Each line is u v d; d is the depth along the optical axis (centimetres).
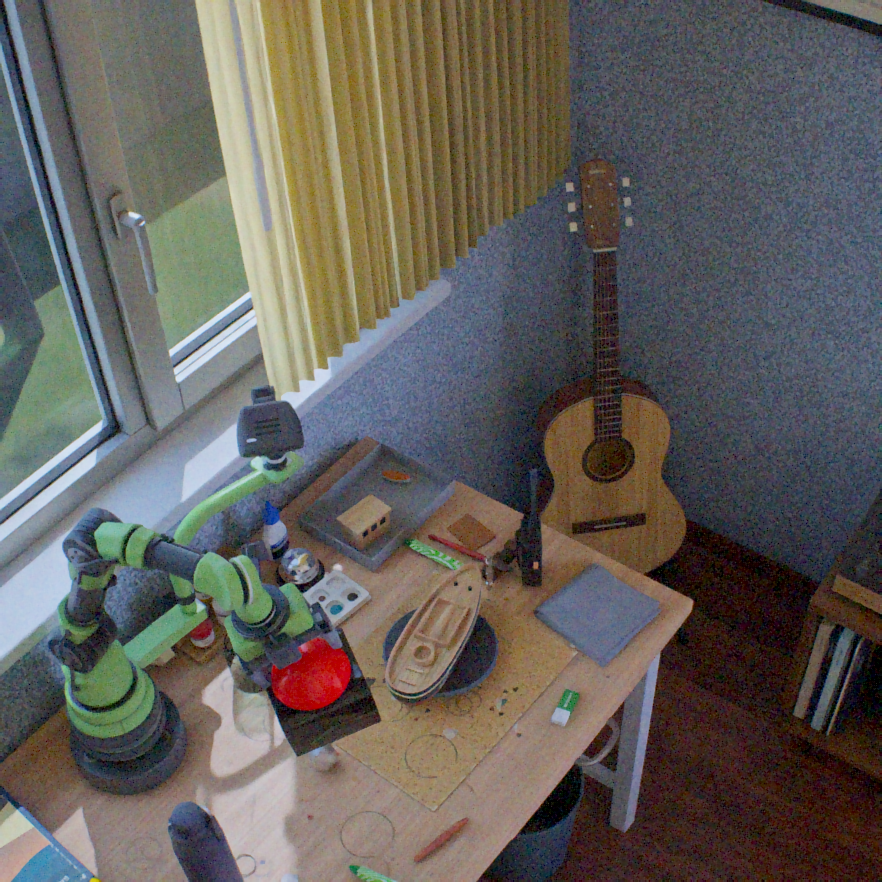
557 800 245.3
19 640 167.7
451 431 259.2
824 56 201.9
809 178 220.1
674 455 290.9
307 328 192.1
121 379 182.8
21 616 170.9
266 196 164.7
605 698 183.6
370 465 221.9
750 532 289.8
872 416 244.5
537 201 248.2
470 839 167.5
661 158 239.9
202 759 179.1
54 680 185.7
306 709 144.3
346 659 147.2
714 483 287.9
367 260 196.5
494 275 246.5
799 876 236.6
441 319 237.0
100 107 154.0
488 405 267.8
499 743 178.9
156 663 189.8
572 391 259.1
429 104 197.0
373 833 169.0
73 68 147.4
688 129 231.2
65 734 183.0
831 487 263.9
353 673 147.6
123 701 166.4
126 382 184.0
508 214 229.6
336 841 168.3
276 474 175.4
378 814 171.2
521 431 286.6
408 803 172.3
